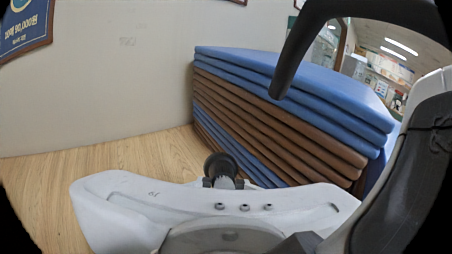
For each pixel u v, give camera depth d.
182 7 0.472
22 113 0.166
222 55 0.391
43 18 0.147
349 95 0.174
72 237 0.102
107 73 0.413
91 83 0.384
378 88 2.514
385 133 0.122
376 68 3.351
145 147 0.525
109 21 0.341
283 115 0.274
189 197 0.081
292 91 0.252
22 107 0.164
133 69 0.470
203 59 0.470
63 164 0.294
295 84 0.244
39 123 0.246
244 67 0.349
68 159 0.326
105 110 0.454
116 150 0.467
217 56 0.409
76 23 0.262
